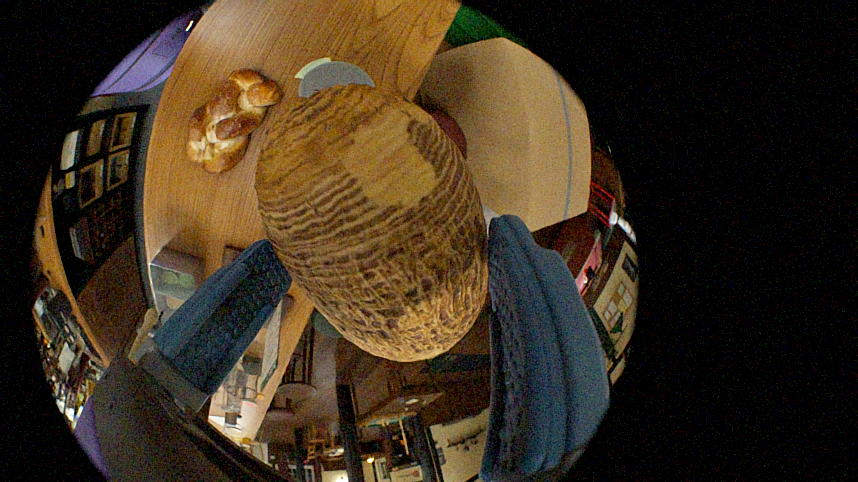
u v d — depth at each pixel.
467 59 0.444
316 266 0.063
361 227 0.050
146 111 0.776
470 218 0.055
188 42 0.145
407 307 0.065
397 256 0.054
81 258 0.770
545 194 0.585
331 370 2.901
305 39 0.214
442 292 0.063
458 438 2.854
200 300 0.068
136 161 1.004
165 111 0.248
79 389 0.621
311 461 6.445
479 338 3.002
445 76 0.680
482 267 0.070
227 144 0.300
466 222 0.054
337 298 0.070
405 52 0.236
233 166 0.337
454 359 3.283
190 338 0.060
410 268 0.056
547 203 0.613
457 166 0.051
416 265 0.055
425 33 0.191
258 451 6.287
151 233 0.414
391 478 5.677
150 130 0.896
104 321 0.975
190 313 0.063
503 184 0.747
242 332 0.083
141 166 1.047
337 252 0.056
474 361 3.570
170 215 0.400
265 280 0.095
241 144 0.312
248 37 0.187
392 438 7.145
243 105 0.262
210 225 0.435
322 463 6.282
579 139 0.344
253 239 0.472
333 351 2.604
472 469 2.246
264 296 0.094
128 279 1.347
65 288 0.491
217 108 0.238
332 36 0.213
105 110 0.346
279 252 0.073
